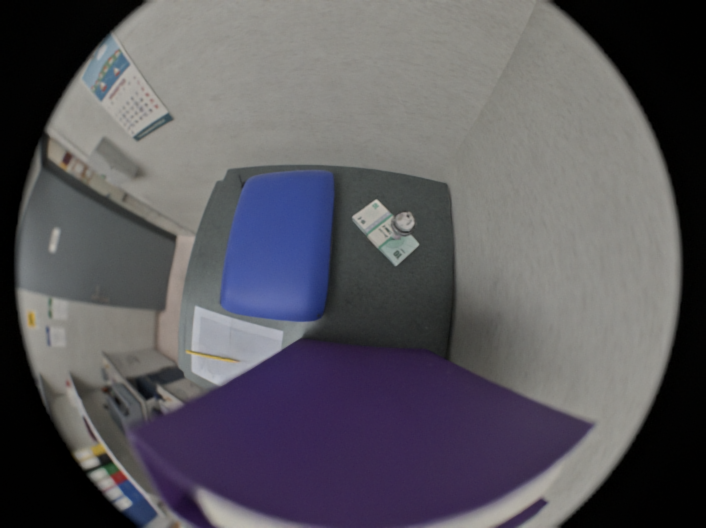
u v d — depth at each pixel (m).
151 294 1.357
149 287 1.329
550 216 0.125
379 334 0.324
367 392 0.129
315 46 0.162
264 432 0.062
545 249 0.135
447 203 0.381
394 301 0.337
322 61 0.194
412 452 0.056
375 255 0.355
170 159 0.404
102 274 0.684
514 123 0.151
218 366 0.307
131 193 0.559
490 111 0.198
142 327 1.271
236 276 0.289
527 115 0.120
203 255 0.360
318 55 0.181
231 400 0.080
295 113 0.318
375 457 0.054
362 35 0.139
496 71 0.129
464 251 0.334
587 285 0.074
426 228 0.367
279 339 0.323
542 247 0.140
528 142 0.137
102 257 0.679
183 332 0.335
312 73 0.220
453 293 0.361
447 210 0.377
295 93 0.265
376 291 0.341
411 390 0.133
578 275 0.086
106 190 1.461
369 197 0.383
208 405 0.066
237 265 0.294
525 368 0.133
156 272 1.439
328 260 0.311
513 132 0.160
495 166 0.223
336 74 0.222
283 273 0.289
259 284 0.286
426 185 0.390
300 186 0.324
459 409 0.091
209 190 0.643
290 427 0.071
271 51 0.161
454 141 0.330
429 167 0.440
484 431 0.060
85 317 0.468
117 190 1.788
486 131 0.227
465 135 0.302
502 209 0.217
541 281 0.139
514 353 0.160
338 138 0.393
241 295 0.281
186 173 0.503
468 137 0.294
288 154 0.458
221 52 0.132
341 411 0.097
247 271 0.291
